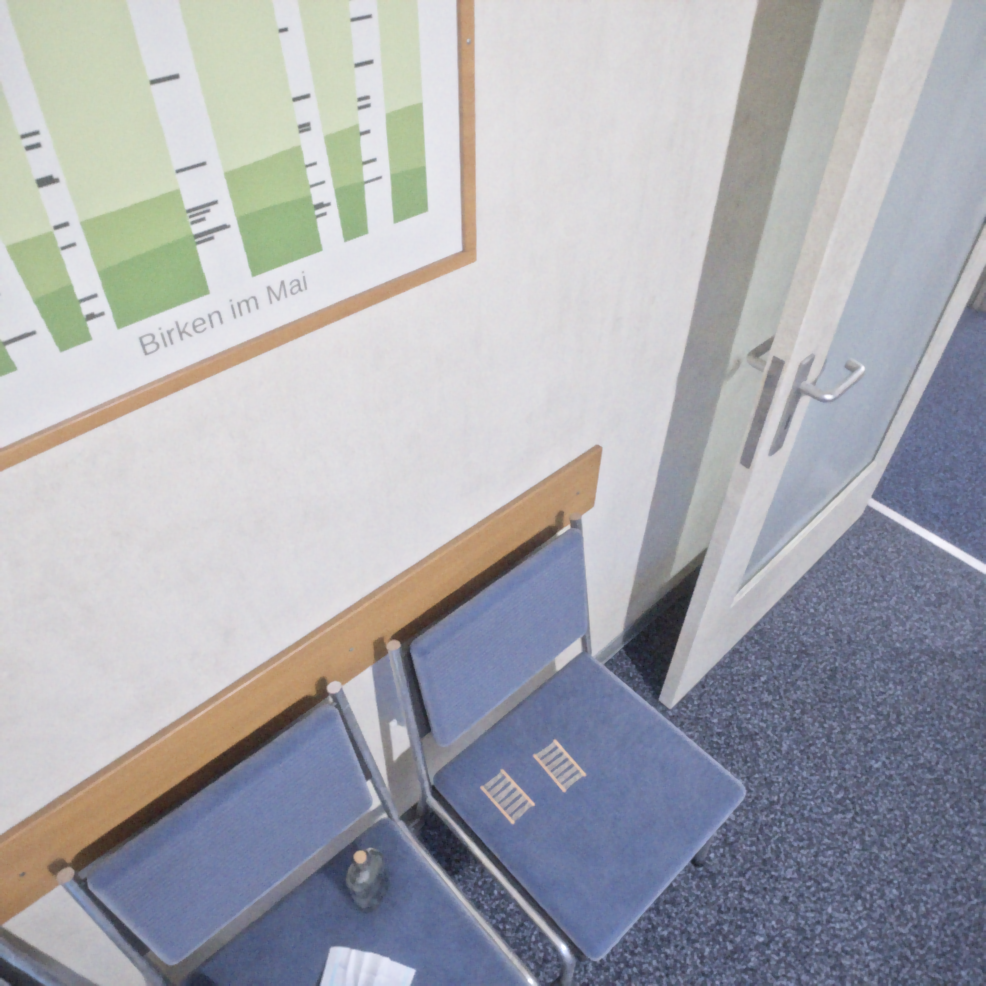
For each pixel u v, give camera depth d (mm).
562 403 1227
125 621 834
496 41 759
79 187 556
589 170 966
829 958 1554
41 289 576
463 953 1154
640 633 2158
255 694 1049
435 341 941
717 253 1315
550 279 1032
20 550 697
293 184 679
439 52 707
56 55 499
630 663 2086
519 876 1246
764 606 2128
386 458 997
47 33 488
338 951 1149
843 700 2001
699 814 1312
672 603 2231
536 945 1579
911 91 969
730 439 1864
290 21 596
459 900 1255
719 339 1510
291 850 1117
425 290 882
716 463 1887
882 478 2626
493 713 1754
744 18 1013
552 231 981
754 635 2153
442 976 1130
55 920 1032
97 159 554
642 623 2142
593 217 1024
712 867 1695
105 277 606
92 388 650
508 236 929
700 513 2009
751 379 1747
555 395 1200
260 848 1066
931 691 2018
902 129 1014
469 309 952
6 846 866
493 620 1229
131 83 542
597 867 1248
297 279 737
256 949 1153
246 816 1019
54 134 525
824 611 2213
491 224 898
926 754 1887
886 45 867
